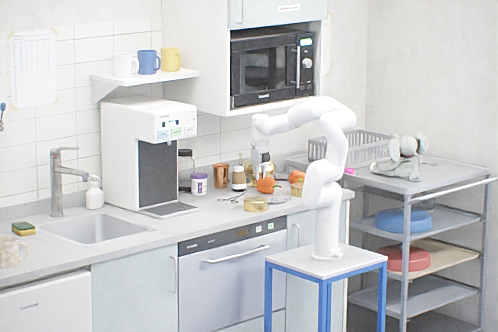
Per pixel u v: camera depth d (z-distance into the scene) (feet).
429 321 19.939
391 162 18.493
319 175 16.173
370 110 21.047
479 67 19.272
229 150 19.107
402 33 20.279
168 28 17.668
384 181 18.358
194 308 16.491
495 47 18.997
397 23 20.322
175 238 15.935
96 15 16.968
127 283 15.630
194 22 17.240
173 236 15.905
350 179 18.591
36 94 16.507
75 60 16.842
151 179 16.986
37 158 16.702
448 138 19.930
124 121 16.791
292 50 17.750
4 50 15.232
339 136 16.135
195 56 17.338
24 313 14.520
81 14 16.796
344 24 20.404
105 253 15.191
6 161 16.374
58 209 16.694
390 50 20.520
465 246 20.024
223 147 19.009
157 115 16.352
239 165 19.260
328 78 20.371
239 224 16.681
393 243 21.141
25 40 16.241
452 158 19.935
